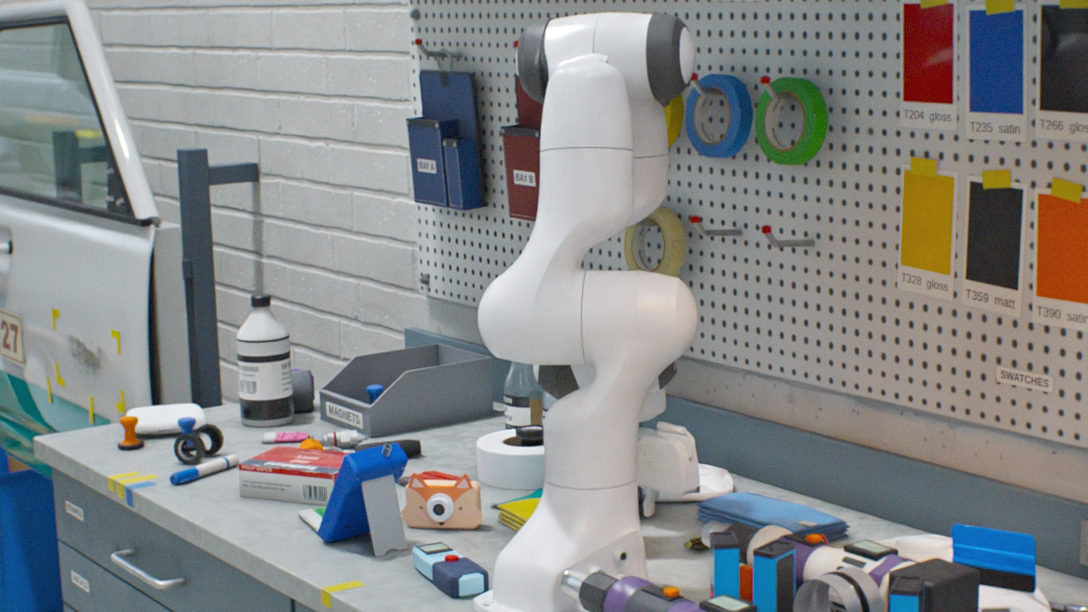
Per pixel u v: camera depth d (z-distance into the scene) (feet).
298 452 8.942
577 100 6.966
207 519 8.428
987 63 7.350
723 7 8.617
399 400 9.938
